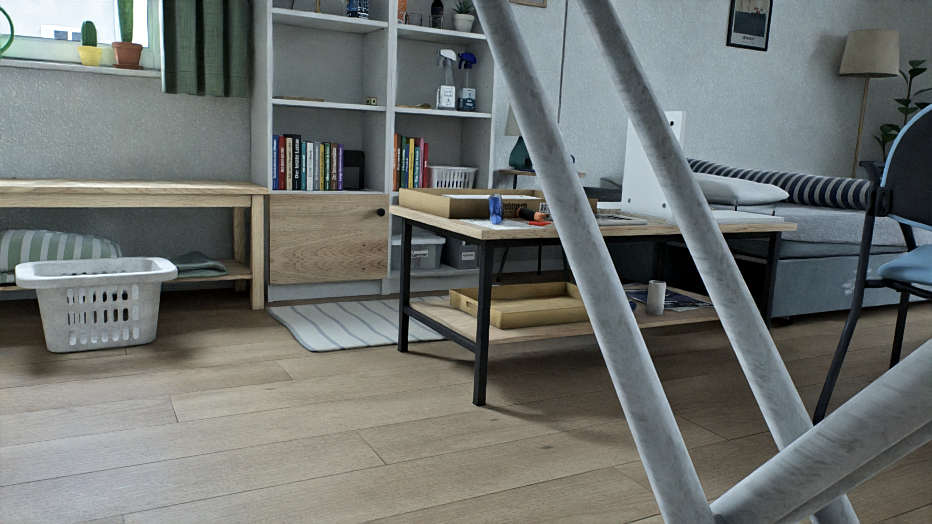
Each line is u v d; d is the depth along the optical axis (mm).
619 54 483
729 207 2893
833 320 2984
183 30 2639
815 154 4732
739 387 2075
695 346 2488
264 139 2761
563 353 2330
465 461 1514
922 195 1589
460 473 1458
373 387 1932
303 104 2766
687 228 432
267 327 2472
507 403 1861
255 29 2812
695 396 1981
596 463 1534
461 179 3211
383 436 1620
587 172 3865
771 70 4395
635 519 1310
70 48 2720
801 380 2168
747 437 1713
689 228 431
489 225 1805
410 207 2129
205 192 2533
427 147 3077
